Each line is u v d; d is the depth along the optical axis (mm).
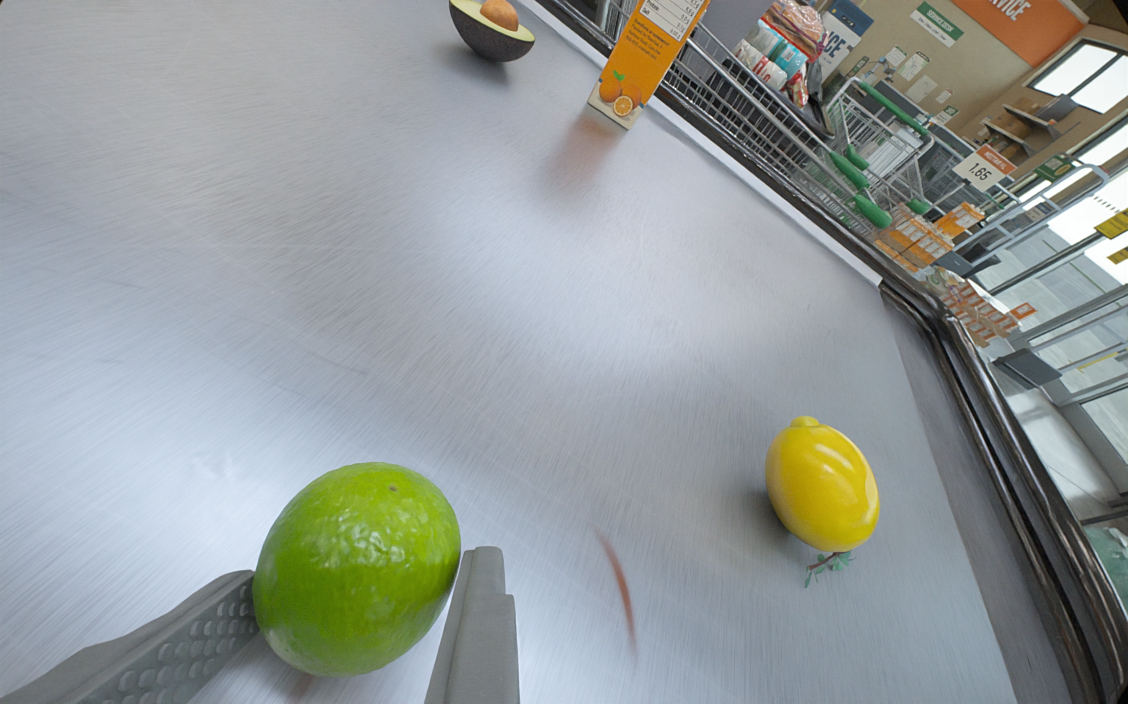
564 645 166
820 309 508
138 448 141
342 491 110
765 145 1464
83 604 117
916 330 688
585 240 349
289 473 156
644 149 548
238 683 121
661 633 187
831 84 8574
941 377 592
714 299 394
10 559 115
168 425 148
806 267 575
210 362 166
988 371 554
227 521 140
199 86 249
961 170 3236
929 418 501
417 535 109
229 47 282
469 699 62
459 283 254
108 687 75
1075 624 342
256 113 258
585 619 175
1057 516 392
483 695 63
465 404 208
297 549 100
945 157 6201
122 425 142
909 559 301
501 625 82
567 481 210
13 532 119
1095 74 6580
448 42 457
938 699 238
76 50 223
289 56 307
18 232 162
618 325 303
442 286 246
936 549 324
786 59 1408
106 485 132
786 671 204
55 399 139
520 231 314
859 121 6702
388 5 439
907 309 697
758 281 468
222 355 169
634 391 270
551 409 231
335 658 99
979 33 7754
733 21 1304
